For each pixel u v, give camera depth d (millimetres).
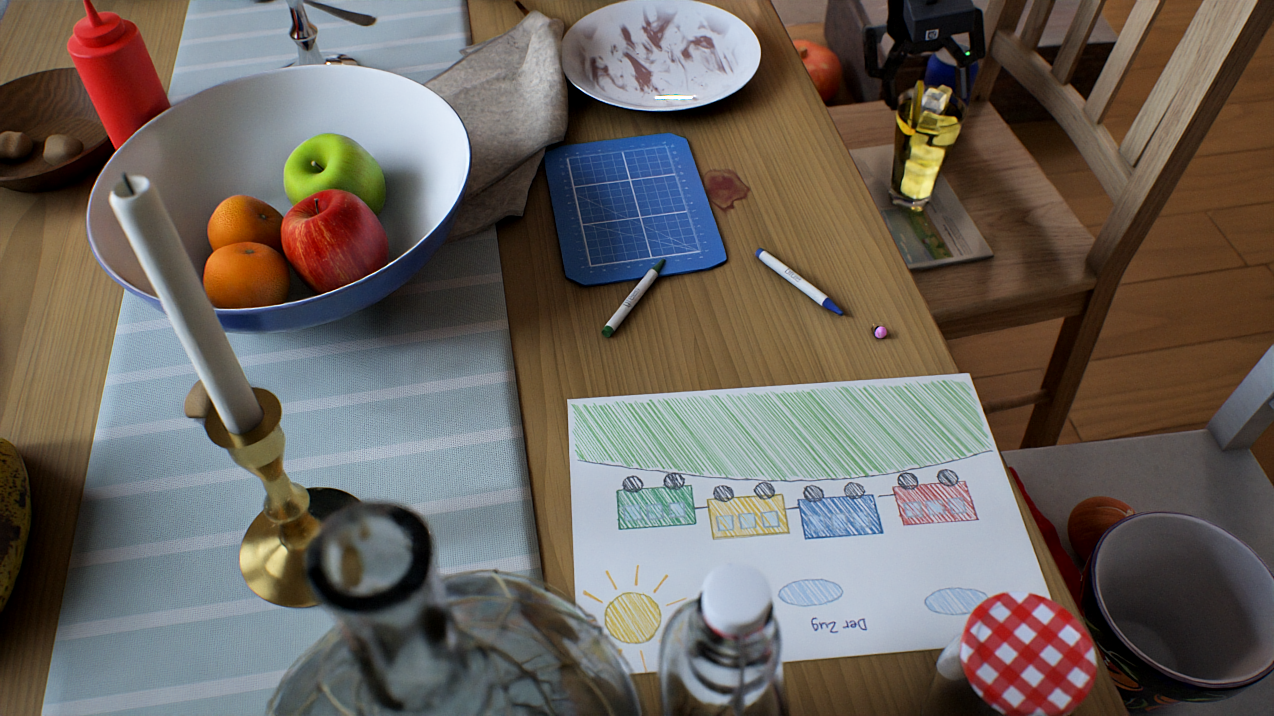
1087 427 1633
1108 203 1991
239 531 663
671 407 727
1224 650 826
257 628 618
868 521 663
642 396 734
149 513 672
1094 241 1217
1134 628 912
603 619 620
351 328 781
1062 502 1013
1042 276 1222
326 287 750
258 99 851
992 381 1699
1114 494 1017
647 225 849
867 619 617
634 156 909
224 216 766
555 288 807
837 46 2293
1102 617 781
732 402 729
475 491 681
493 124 936
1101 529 924
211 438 540
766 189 882
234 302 726
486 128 932
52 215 876
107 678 596
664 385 741
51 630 618
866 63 1206
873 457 696
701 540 656
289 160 795
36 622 622
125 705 585
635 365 754
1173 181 1114
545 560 648
